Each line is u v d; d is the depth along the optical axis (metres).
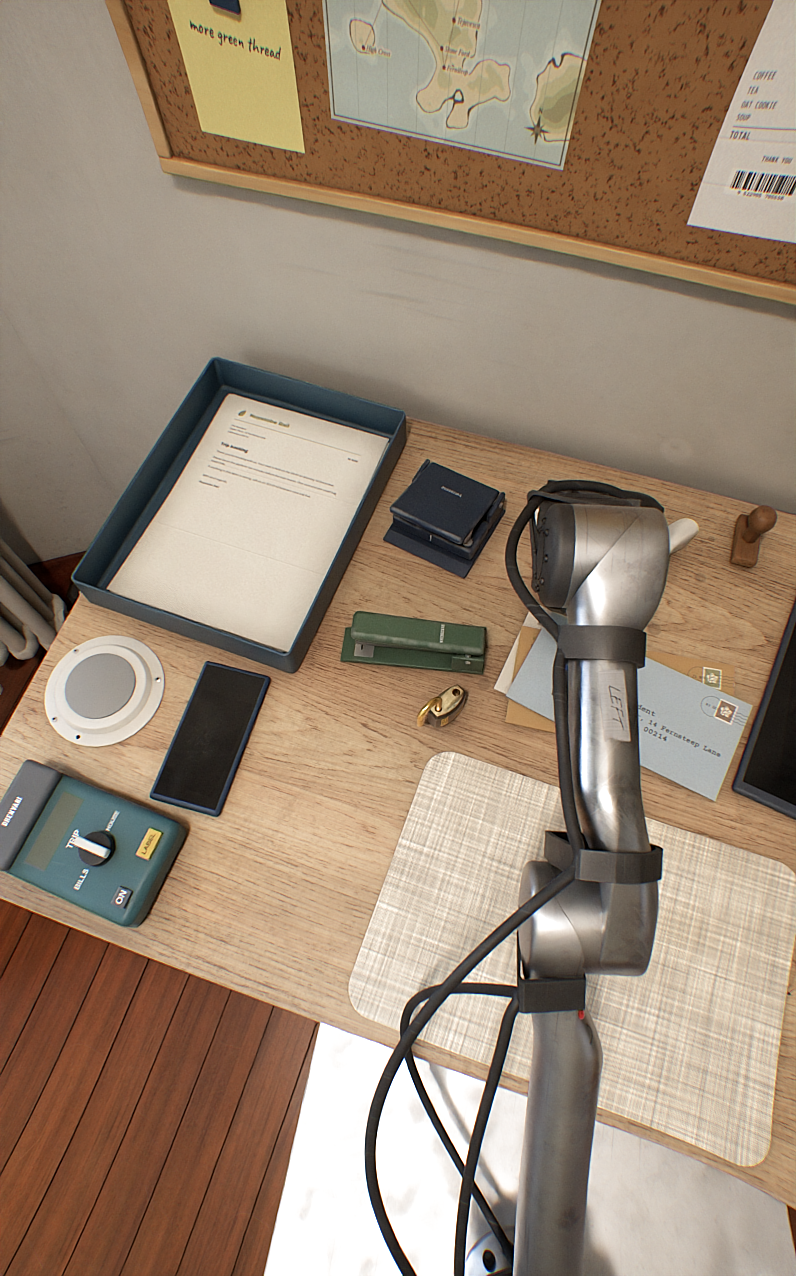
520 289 0.719
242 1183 1.206
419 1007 0.635
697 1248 0.632
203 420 0.899
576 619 0.442
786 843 0.690
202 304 0.874
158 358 0.989
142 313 0.920
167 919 0.669
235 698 0.745
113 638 0.782
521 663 0.760
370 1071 0.686
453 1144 0.605
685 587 0.802
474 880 0.678
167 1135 1.235
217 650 0.778
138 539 0.831
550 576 0.442
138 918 0.647
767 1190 0.582
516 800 0.707
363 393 0.923
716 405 0.766
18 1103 1.258
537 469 0.869
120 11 0.603
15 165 0.783
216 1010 1.315
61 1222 1.196
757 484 0.846
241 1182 1.207
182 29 0.596
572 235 0.637
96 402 1.130
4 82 0.713
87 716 0.735
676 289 0.665
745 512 0.841
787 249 0.589
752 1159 0.587
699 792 0.701
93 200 0.785
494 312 0.753
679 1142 0.593
